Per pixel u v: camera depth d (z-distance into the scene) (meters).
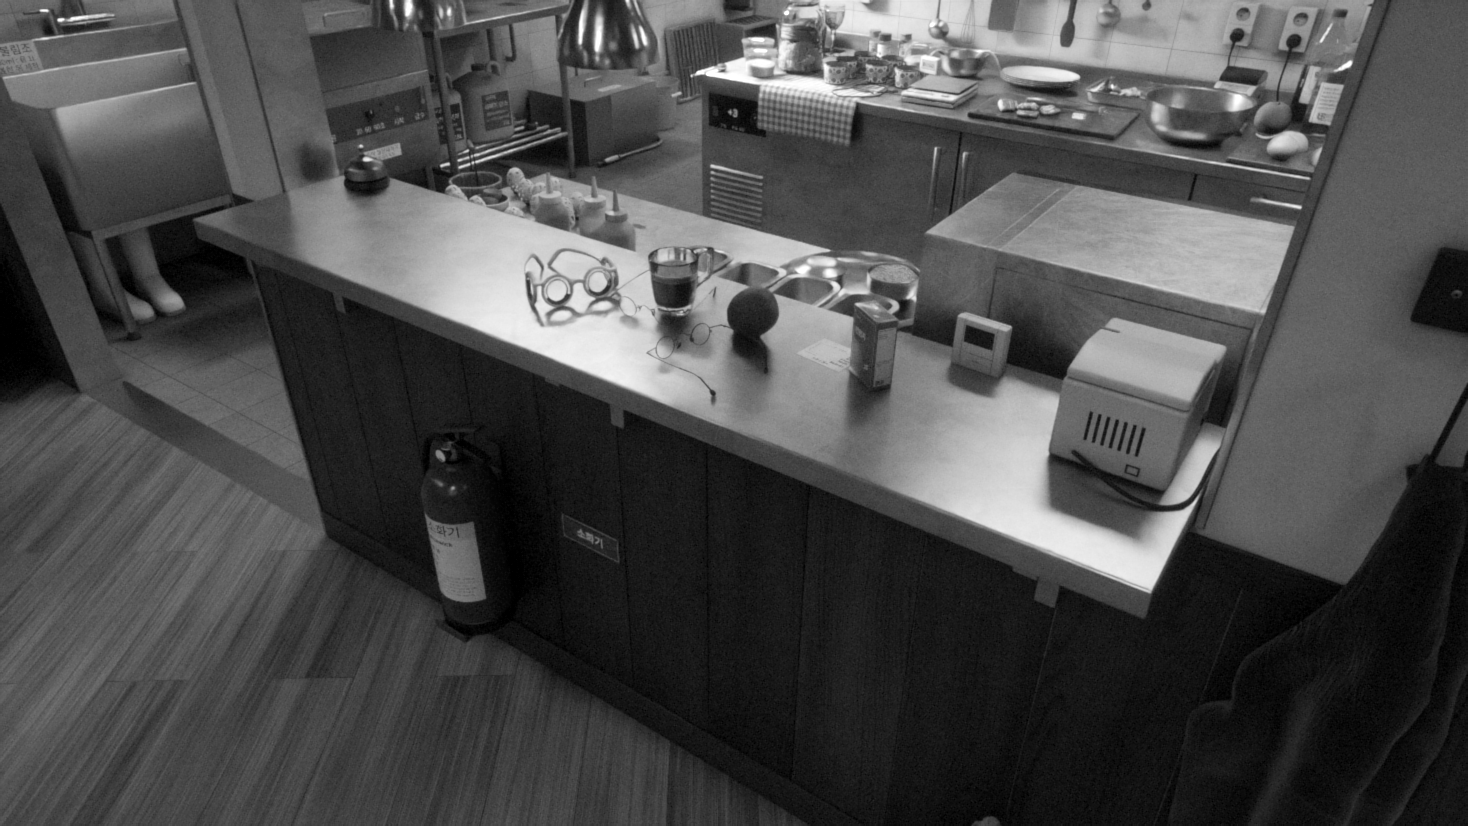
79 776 1.982
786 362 1.404
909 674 1.557
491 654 2.265
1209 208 1.564
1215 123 2.714
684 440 1.623
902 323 1.811
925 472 1.175
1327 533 1.074
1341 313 0.971
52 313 3.089
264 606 2.394
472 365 1.885
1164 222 1.505
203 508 2.720
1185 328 1.303
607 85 5.431
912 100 3.175
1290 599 1.128
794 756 1.836
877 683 1.611
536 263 1.695
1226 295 1.281
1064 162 2.924
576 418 1.768
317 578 2.481
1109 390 1.126
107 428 3.056
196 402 3.192
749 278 1.851
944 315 1.503
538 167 5.292
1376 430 1.000
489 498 1.895
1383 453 1.006
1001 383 1.360
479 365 1.871
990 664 1.447
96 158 3.245
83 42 3.590
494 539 1.946
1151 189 2.816
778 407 1.298
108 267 3.400
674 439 1.637
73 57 3.579
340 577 2.484
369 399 2.174
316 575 2.490
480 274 1.652
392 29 1.585
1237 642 1.197
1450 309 0.902
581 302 1.565
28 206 2.947
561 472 1.870
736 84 3.447
